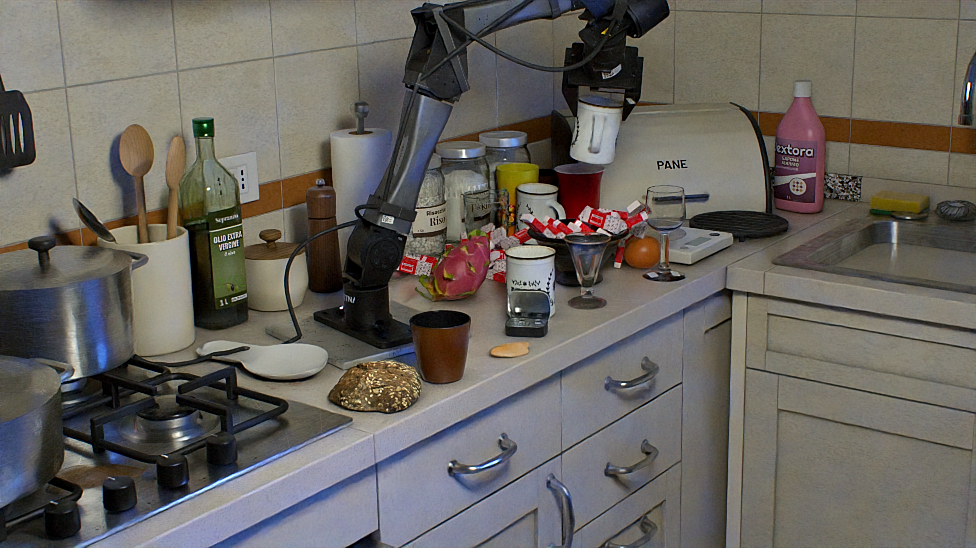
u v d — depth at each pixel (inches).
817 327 87.94
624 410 83.30
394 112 96.55
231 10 83.05
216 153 83.72
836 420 88.30
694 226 97.67
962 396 82.81
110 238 72.61
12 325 63.77
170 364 72.29
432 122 74.33
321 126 90.81
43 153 73.79
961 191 101.91
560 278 86.41
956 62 100.75
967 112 89.63
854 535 89.77
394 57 95.71
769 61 109.64
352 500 63.70
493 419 72.09
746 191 102.50
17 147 69.47
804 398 89.33
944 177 103.22
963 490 84.47
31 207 73.67
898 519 87.59
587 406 79.69
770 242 95.34
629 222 85.24
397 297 84.34
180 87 80.72
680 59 114.43
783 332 89.50
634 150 102.28
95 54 75.58
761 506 93.21
